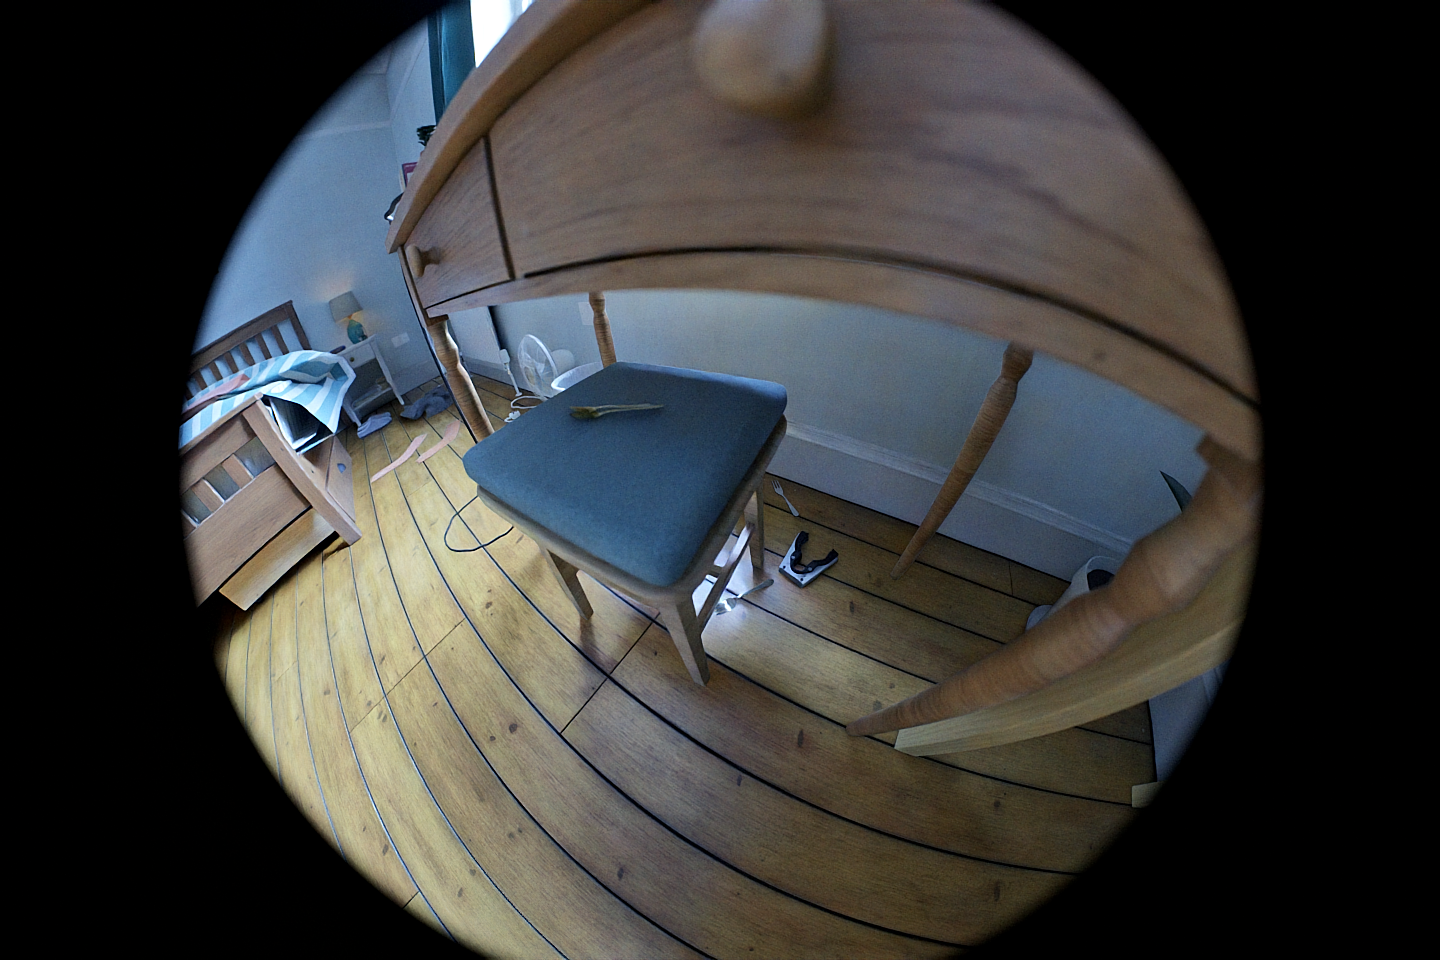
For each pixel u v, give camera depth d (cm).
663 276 11.8
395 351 171.2
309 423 65.2
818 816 30.0
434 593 58.9
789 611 59.5
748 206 8.1
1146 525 35.9
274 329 78.5
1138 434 31.9
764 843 27.5
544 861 22.4
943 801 27.8
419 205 16.7
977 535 65.4
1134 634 9.8
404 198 15.6
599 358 109.1
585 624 57.1
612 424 32.8
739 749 39.5
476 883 16.3
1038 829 18.0
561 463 27.4
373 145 80.2
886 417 66.0
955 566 64.1
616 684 48.2
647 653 52.9
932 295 7.3
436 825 21.6
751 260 9.6
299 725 22.4
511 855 21.8
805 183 6.9
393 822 18.6
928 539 52.0
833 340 62.6
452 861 17.8
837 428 74.9
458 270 20.3
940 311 7.5
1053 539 52.5
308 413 71.8
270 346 81.0
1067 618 10.4
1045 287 5.1
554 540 26.3
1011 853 17.0
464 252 18.1
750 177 7.5
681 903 20.1
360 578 58.1
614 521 21.7
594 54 5.7
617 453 28.4
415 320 176.9
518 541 73.9
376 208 109.5
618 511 22.5
